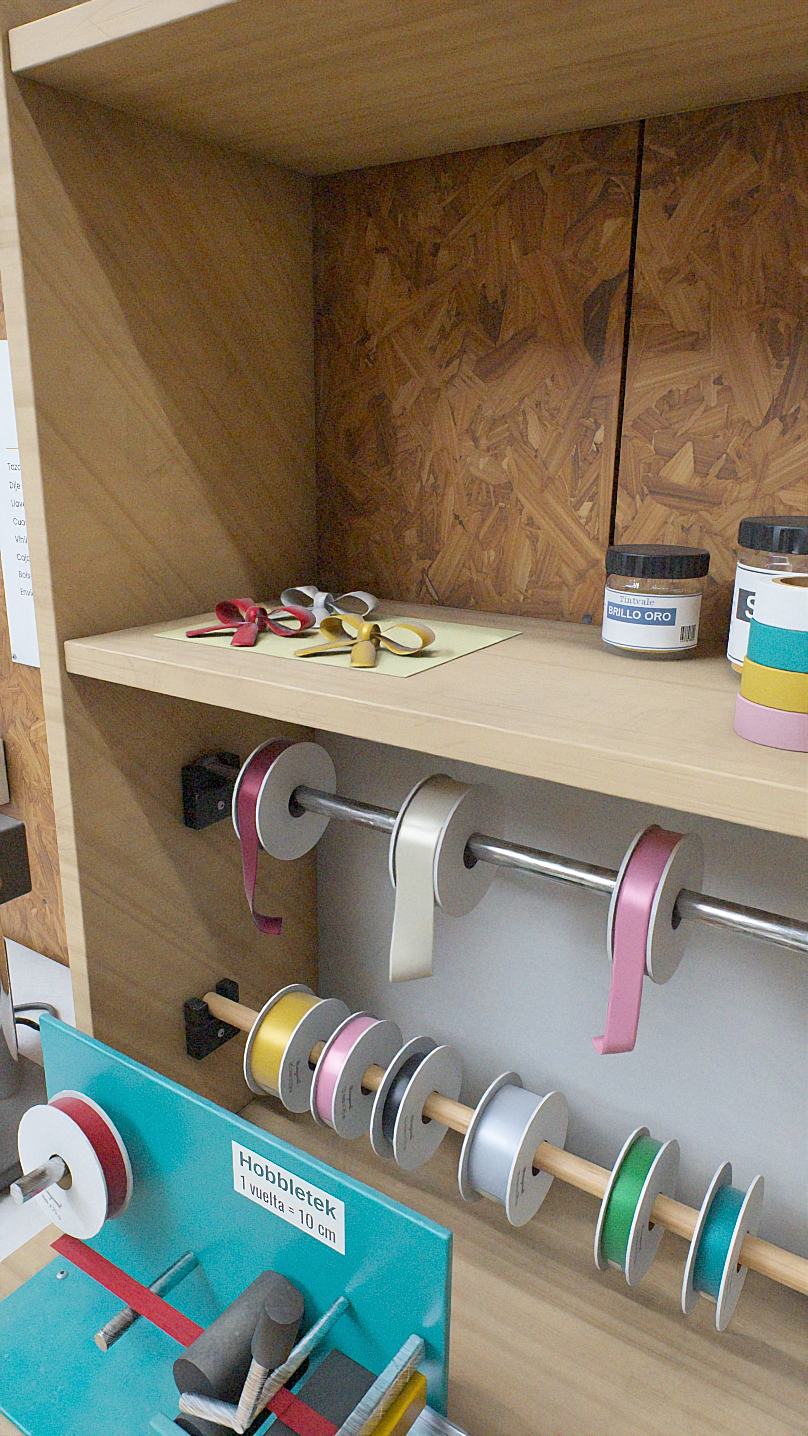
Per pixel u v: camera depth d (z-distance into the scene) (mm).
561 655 505
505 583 622
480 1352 544
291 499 663
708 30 392
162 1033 648
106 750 566
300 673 462
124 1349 539
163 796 611
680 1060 616
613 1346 549
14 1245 673
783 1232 603
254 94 473
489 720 389
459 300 595
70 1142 506
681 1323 563
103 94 475
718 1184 481
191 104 488
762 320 500
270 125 520
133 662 497
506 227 567
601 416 561
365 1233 433
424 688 437
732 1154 611
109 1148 506
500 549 619
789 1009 567
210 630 535
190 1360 423
